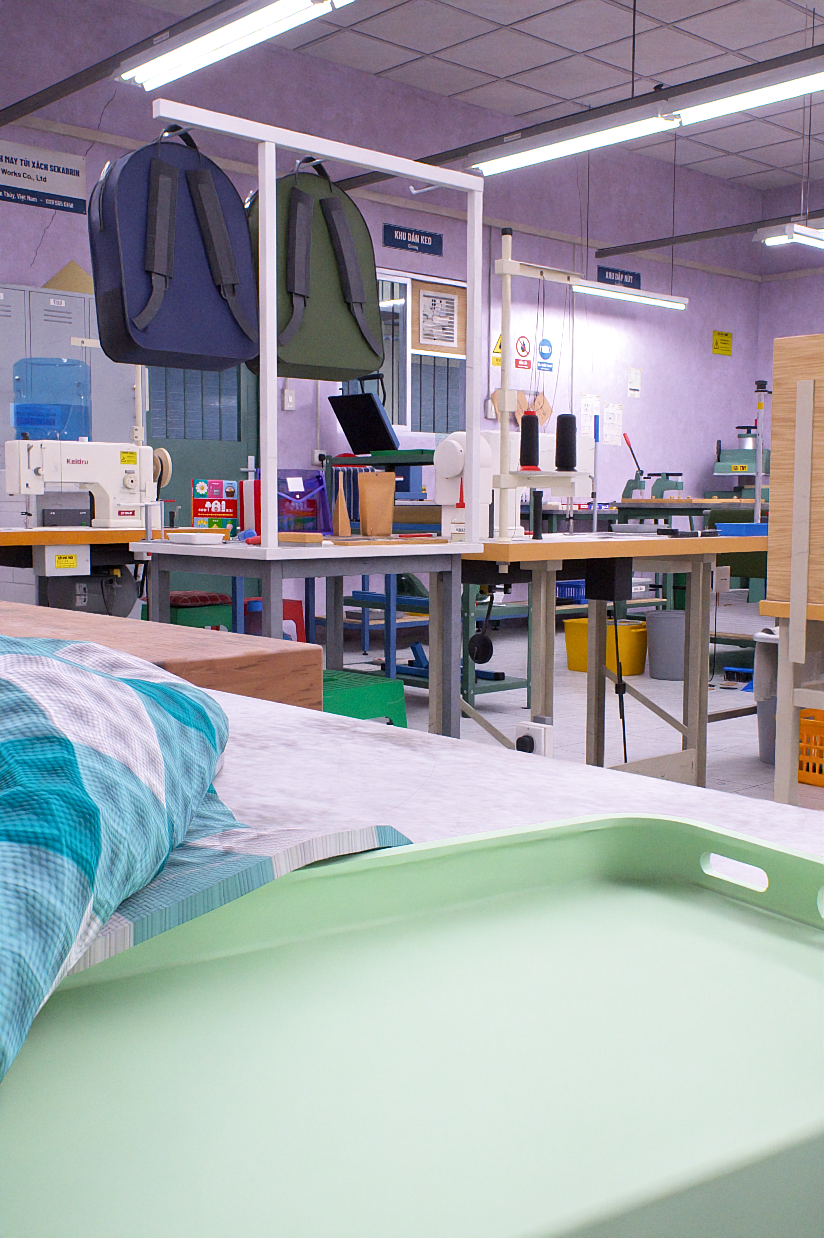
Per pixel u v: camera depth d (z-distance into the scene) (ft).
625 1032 0.410
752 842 0.531
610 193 29.827
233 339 8.106
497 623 27.882
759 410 12.946
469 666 16.558
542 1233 0.249
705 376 32.833
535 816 0.769
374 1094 0.366
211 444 23.319
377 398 23.487
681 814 0.776
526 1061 0.388
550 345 28.791
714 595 23.224
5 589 15.249
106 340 7.758
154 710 0.486
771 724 13.738
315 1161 0.329
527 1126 0.348
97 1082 0.373
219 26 14.646
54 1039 0.403
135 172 7.740
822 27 22.337
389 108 25.177
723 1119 0.353
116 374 19.915
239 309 8.115
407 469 24.270
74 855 0.344
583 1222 0.254
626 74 24.802
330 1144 0.338
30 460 12.905
